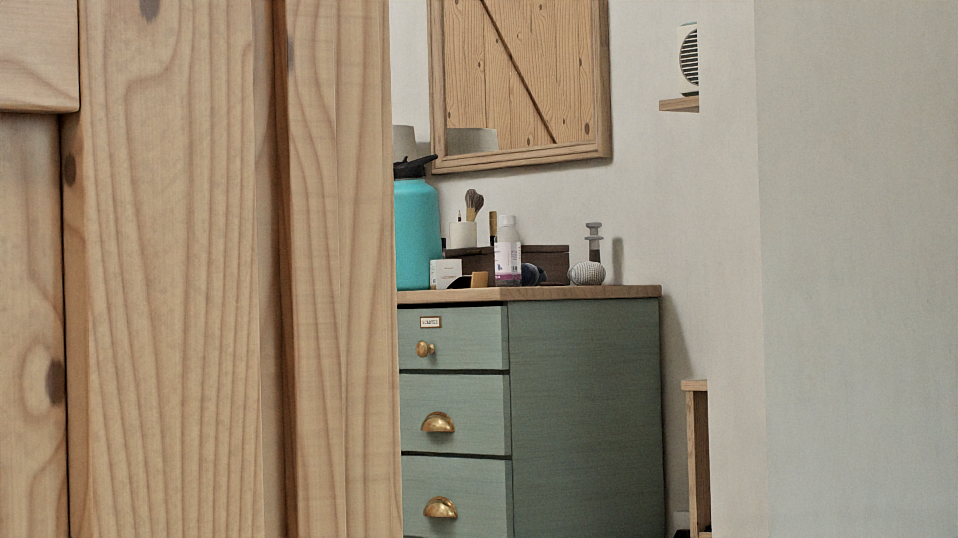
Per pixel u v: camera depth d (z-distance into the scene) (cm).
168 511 119.2
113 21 117.9
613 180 469.5
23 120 116.6
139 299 118.4
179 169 120.3
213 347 121.4
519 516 431.3
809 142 341.7
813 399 340.4
